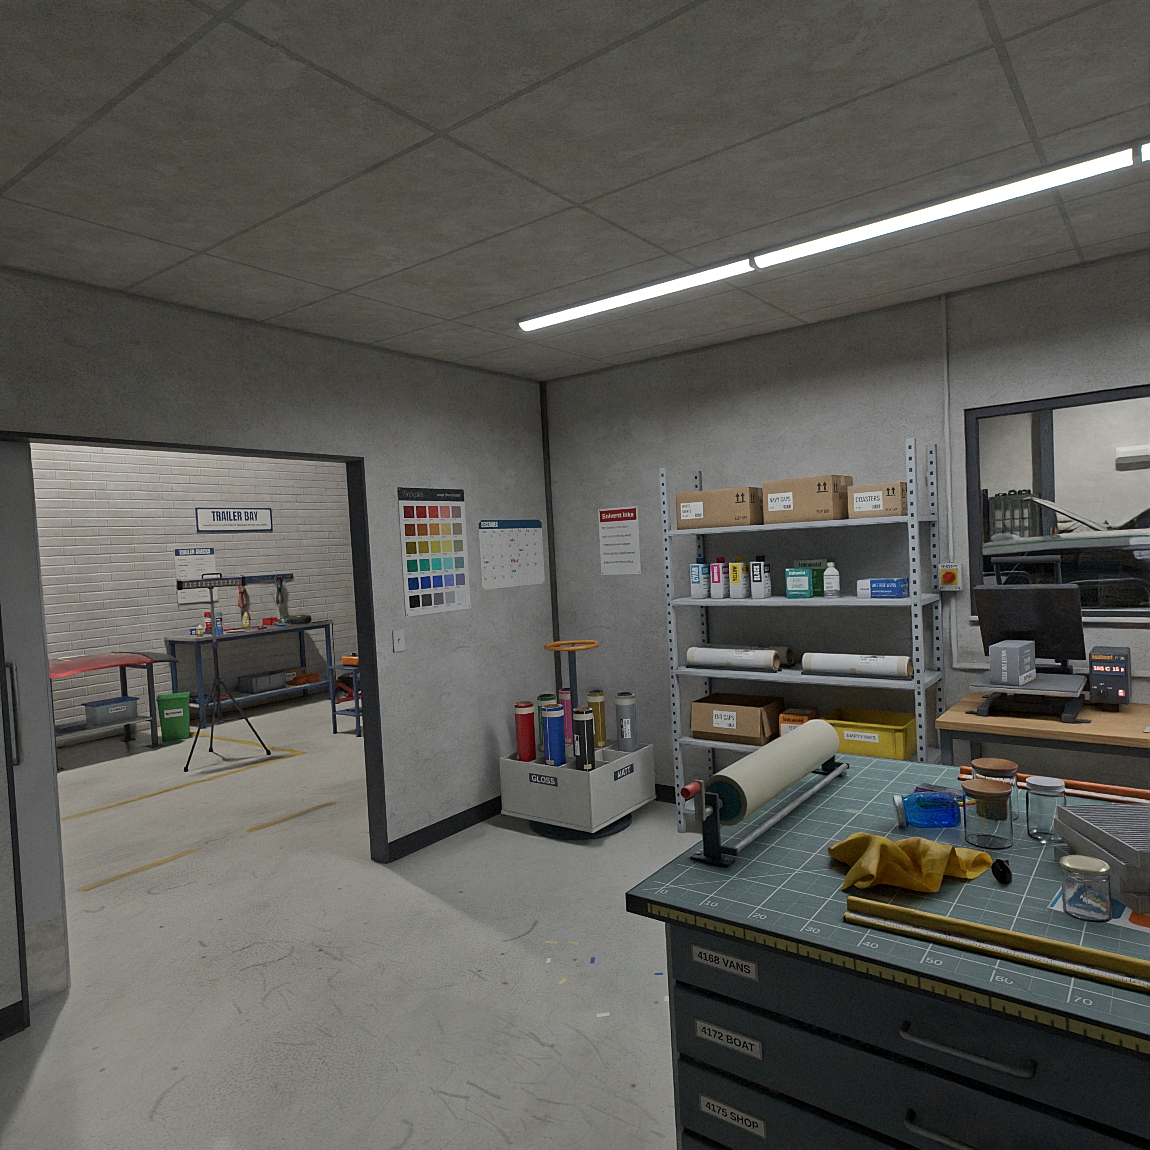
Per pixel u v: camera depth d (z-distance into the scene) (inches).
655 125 83.94
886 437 158.66
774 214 108.72
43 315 117.68
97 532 304.52
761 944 57.17
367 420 163.60
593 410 200.03
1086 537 227.71
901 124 86.97
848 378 162.32
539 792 174.55
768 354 172.00
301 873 163.10
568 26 67.51
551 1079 96.36
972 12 69.16
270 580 361.15
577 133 84.65
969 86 80.50
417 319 147.83
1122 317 135.34
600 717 187.62
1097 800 79.98
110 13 63.70
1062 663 138.69
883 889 62.44
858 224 112.95
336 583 389.28
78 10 63.27
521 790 177.67
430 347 168.28
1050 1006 46.76
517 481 200.59
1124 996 47.49
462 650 184.02
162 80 72.39
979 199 104.44
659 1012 108.56
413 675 172.10
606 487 199.17
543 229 109.29
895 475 158.10
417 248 113.73
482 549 189.82
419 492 174.21
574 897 144.78
